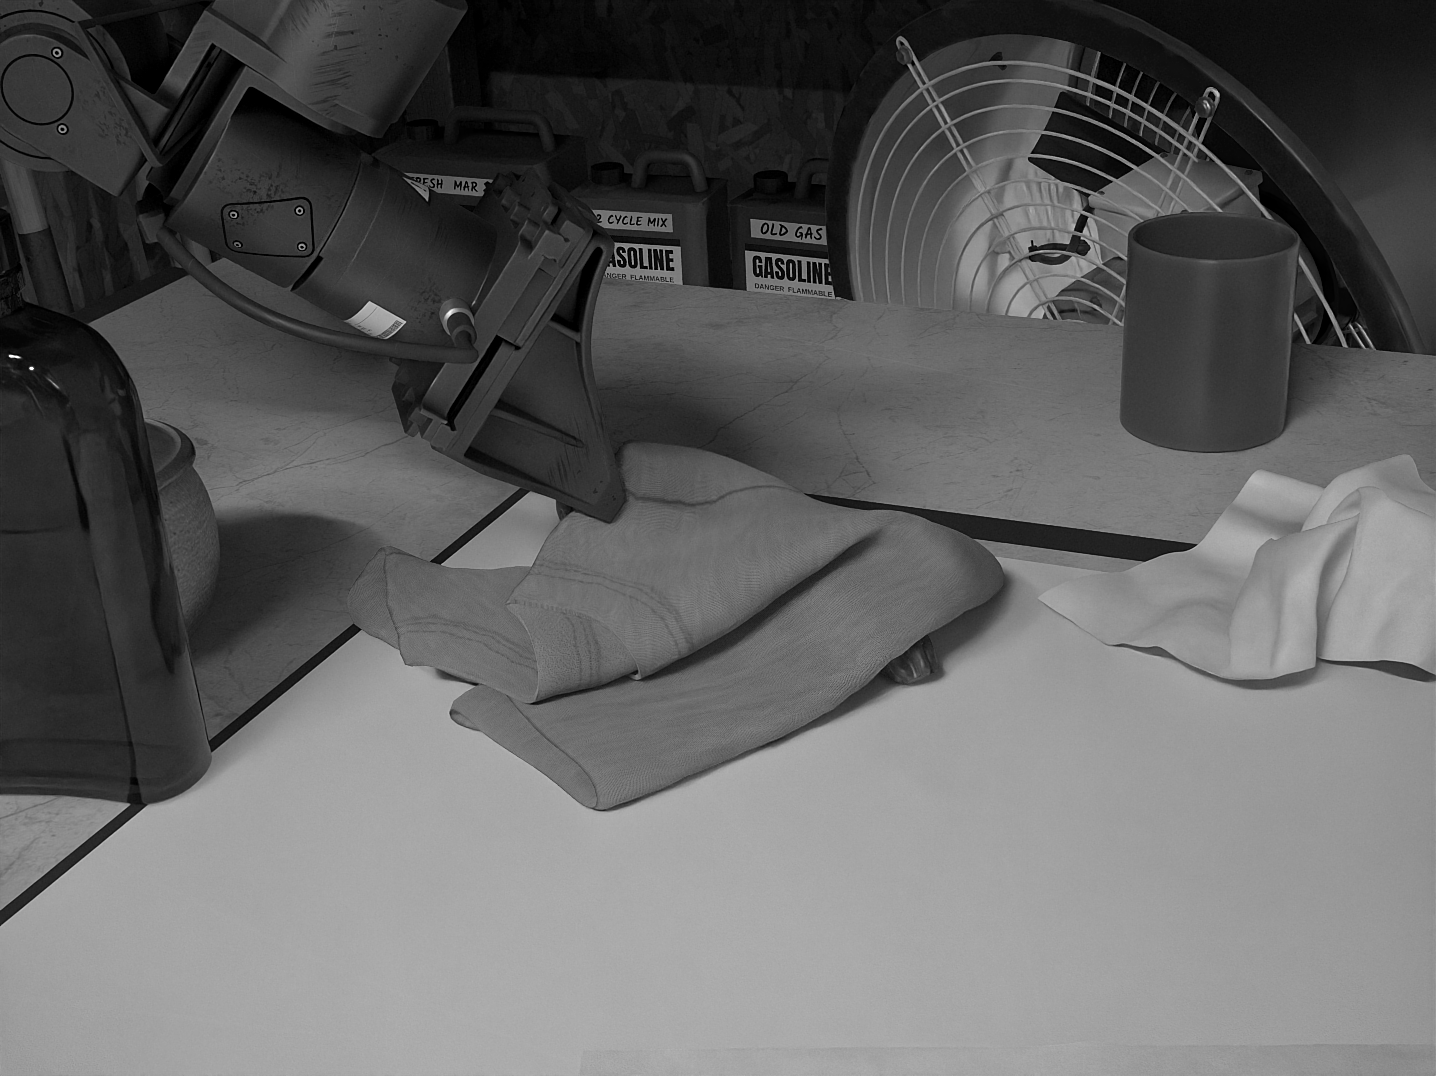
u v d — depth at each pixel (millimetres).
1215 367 937
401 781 718
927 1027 582
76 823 704
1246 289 920
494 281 692
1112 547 868
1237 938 614
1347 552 760
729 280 2803
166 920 647
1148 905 631
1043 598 811
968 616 813
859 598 751
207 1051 587
